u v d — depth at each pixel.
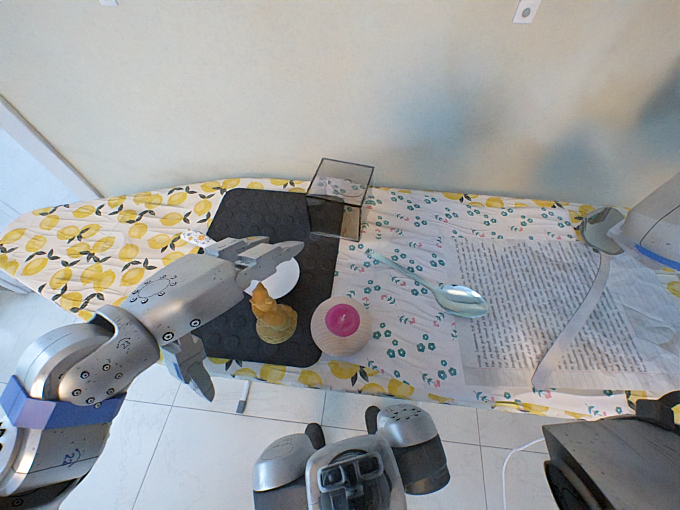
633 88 0.369
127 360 0.200
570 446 0.127
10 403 0.174
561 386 0.324
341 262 0.412
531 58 0.354
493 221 0.451
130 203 0.472
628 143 0.432
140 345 0.206
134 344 0.203
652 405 0.145
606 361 0.339
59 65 0.425
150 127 0.503
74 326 0.205
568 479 0.125
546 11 0.315
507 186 0.527
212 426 1.090
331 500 0.339
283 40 0.367
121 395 0.208
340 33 0.354
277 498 0.420
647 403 0.147
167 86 0.436
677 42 0.324
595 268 0.406
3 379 1.175
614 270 0.404
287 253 0.307
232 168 0.563
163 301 0.221
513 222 0.450
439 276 0.400
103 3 0.351
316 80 0.405
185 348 0.254
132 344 0.202
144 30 0.374
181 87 0.435
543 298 0.381
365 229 0.442
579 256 0.416
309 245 0.421
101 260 0.414
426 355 0.343
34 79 0.449
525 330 0.359
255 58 0.389
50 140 0.552
